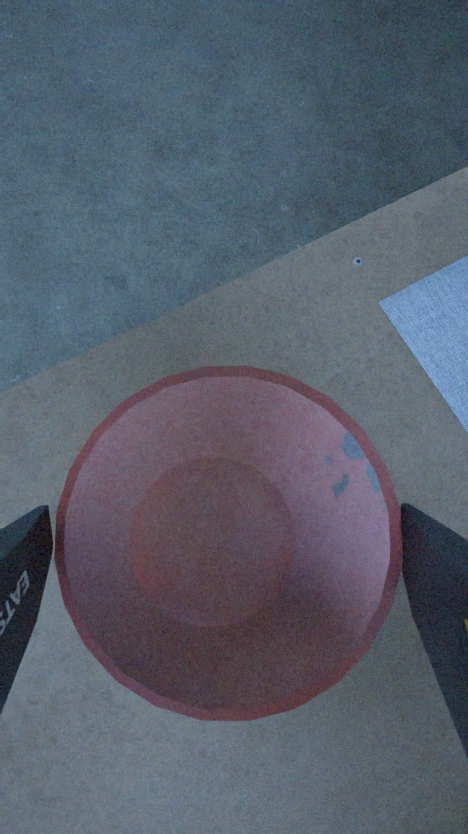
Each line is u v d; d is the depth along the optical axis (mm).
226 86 1604
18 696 356
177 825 344
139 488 124
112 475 125
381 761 360
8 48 1586
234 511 94
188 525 95
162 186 1506
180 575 93
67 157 1509
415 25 1709
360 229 461
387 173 1565
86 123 1540
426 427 421
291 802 351
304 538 121
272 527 94
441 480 411
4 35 1596
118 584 121
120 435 126
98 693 359
